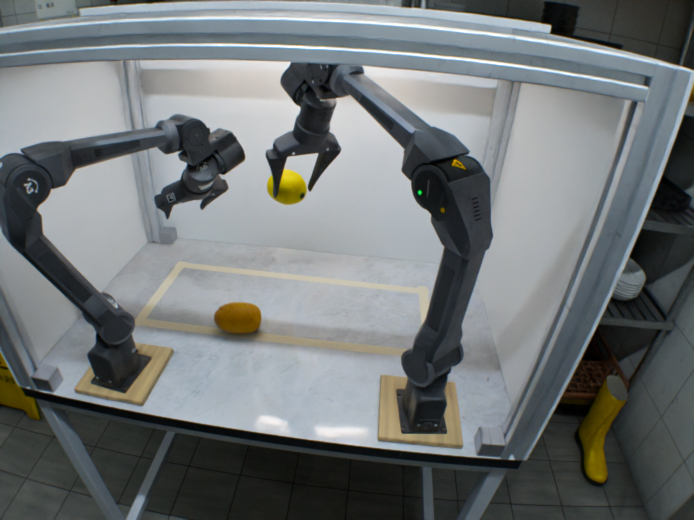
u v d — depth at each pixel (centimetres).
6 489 136.9
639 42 137.7
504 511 143.8
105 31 39.1
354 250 119.1
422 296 105.0
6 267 69.1
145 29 38.7
